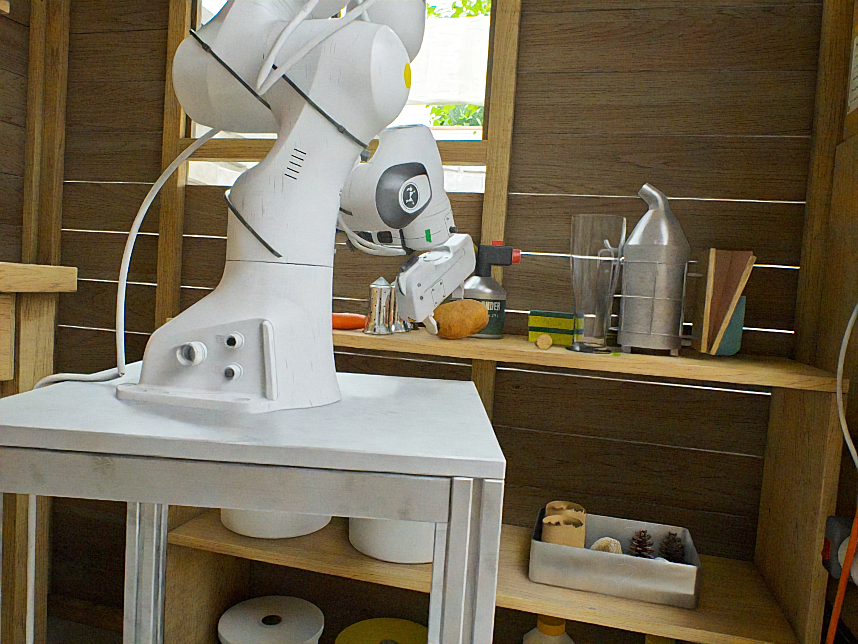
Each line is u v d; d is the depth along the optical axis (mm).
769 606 995
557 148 1254
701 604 989
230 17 629
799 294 1142
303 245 629
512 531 1242
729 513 1200
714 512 1208
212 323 619
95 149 1523
